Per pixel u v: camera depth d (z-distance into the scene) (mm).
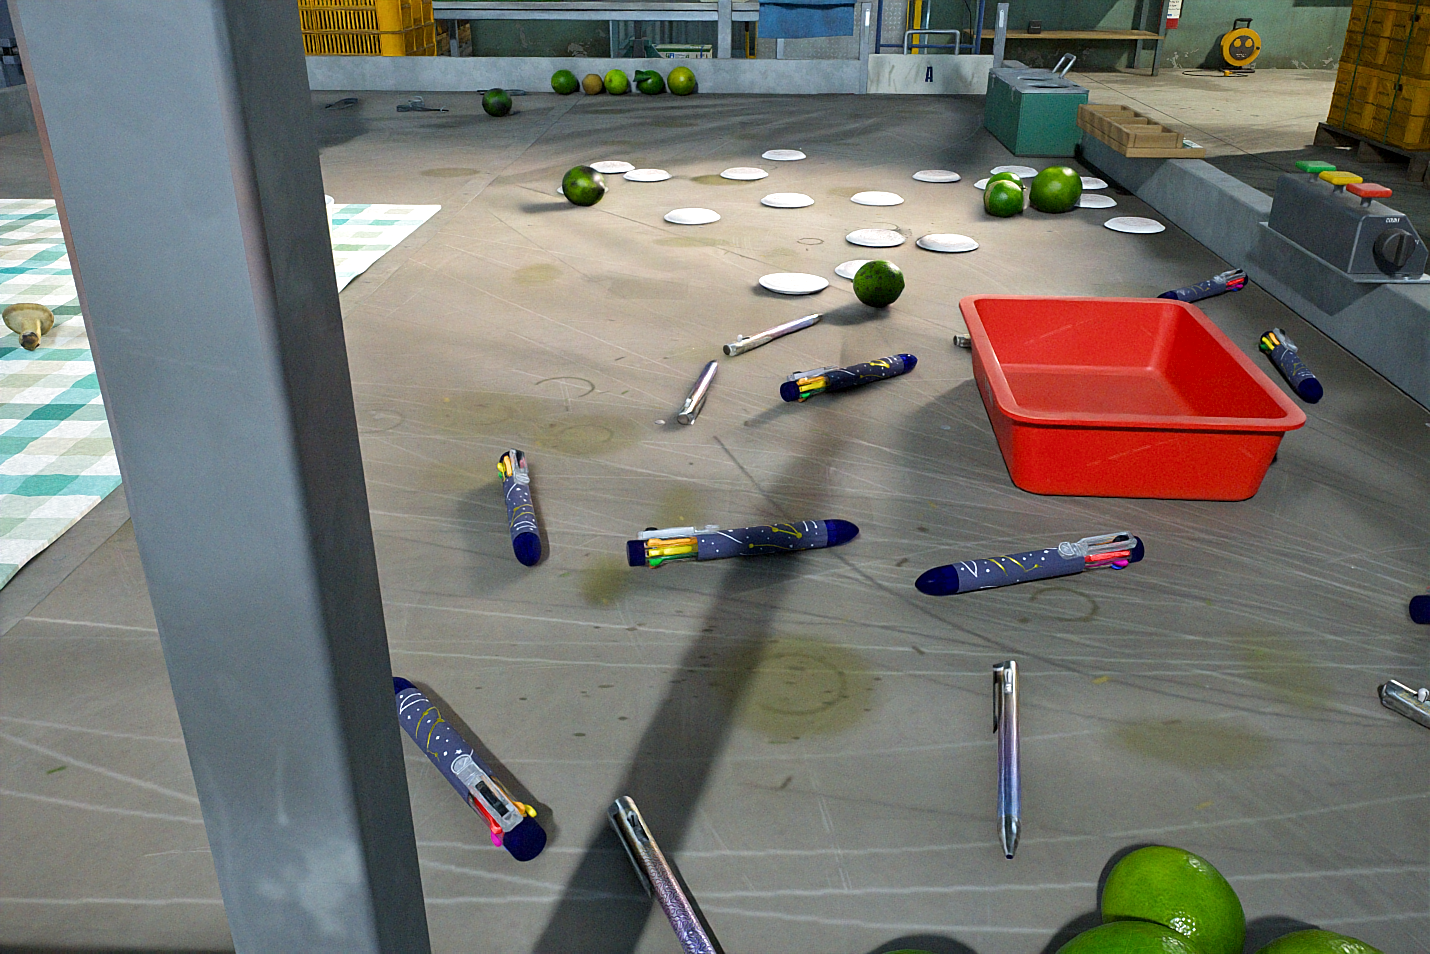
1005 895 442
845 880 449
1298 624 615
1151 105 7534
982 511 733
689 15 5084
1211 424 703
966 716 542
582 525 714
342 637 204
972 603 633
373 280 1201
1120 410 875
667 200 1558
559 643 597
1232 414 798
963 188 1634
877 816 481
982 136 2039
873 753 518
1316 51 9425
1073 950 358
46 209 1476
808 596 639
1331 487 765
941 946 420
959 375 954
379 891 228
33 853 461
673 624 613
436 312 1105
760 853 462
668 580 654
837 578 657
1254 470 727
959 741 526
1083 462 733
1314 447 824
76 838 469
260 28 166
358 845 218
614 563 671
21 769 507
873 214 1485
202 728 206
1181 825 477
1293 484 769
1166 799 491
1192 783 500
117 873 451
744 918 432
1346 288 1011
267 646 198
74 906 436
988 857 460
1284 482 772
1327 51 9422
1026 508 736
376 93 2536
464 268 1247
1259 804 489
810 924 429
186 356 176
